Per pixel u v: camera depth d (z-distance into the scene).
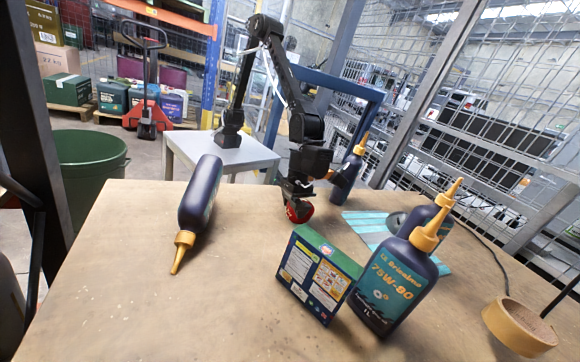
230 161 0.942
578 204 1.805
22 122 0.354
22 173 0.389
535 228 0.831
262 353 0.329
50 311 0.304
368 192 0.947
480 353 0.429
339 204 0.767
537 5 9.474
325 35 13.024
